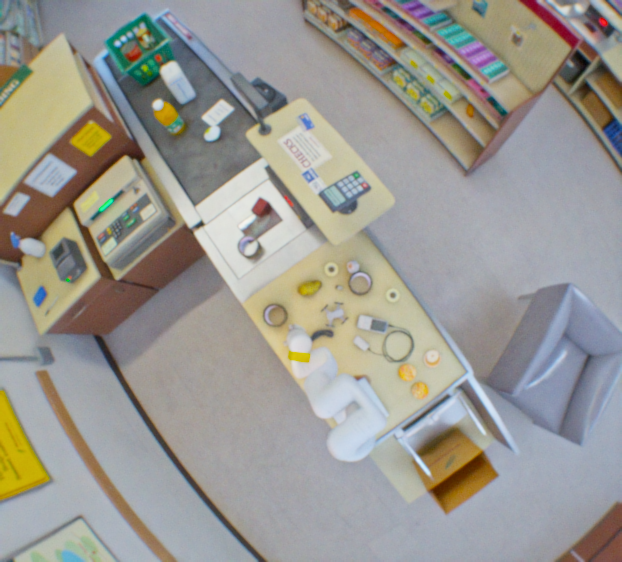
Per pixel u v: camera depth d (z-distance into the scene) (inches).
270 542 91.46
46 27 128.18
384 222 98.85
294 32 108.68
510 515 85.72
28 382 60.92
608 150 93.11
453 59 72.67
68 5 128.84
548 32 46.27
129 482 70.73
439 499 62.74
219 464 95.43
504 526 85.39
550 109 98.24
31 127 54.34
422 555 86.94
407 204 98.85
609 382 62.20
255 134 59.28
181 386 98.70
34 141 53.66
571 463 85.47
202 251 95.12
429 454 70.44
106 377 91.94
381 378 61.76
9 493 36.91
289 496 92.86
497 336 92.91
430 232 97.52
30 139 53.90
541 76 58.05
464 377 60.01
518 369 67.76
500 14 53.73
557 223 94.39
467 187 97.94
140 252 73.64
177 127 67.30
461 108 82.03
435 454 68.48
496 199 96.85
